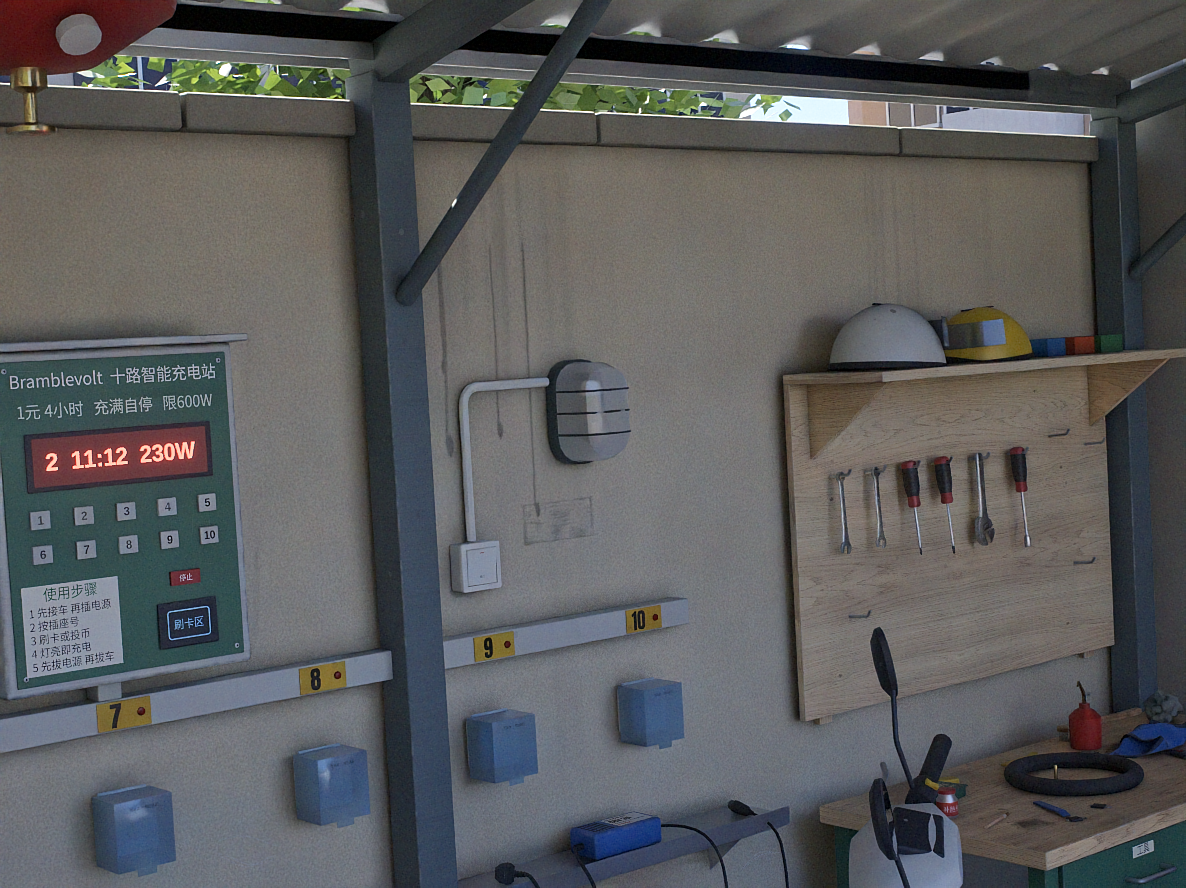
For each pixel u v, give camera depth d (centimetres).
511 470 346.3
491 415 343.2
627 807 365.0
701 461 377.3
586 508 357.9
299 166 316.8
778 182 391.0
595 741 359.7
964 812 373.2
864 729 409.2
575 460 352.1
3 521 269.4
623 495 363.9
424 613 322.4
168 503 285.3
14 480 270.2
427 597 322.8
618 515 363.1
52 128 164.9
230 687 303.4
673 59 360.4
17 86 164.0
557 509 353.3
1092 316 462.3
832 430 386.2
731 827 361.2
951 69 413.9
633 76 353.8
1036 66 429.2
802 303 395.9
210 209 306.1
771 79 377.6
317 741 319.7
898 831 292.5
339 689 322.5
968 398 424.9
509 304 345.7
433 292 334.7
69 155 290.3
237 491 293.9
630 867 344.6
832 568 396.1
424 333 322.2
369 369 321.8
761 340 388.1
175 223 302.0
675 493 372.8
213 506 290.2
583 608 357.6
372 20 316.1
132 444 281.6
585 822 358.2
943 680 419.8
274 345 313.9
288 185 315.5
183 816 303.5
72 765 291.2
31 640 271.9
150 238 299.2
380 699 327.9
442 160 335.8
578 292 356.4
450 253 337.1
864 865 291.3
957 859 289.4
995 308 437.7
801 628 390.2
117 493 280.5
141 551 283.0
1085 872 351.7
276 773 314.6
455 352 337.9
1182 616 465.2
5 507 269.3
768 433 389.5
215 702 301.6
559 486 353.6
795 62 382.0
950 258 427.1
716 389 379.9
